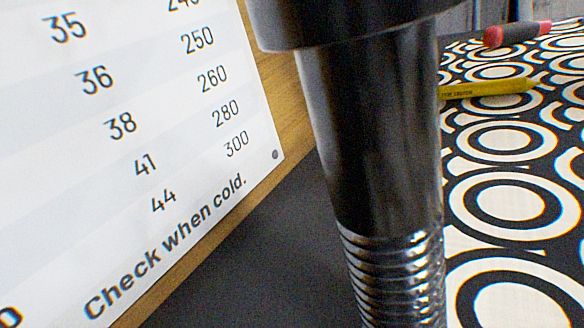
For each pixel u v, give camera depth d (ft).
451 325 0.382
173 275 0.569
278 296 0.500
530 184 0.542
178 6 0.521
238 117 0.650
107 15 0.437
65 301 0.427
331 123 0.205
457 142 0.707
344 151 0.210
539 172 0.561
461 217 0.521
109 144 0.454
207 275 0.580
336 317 0.444
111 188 0.462
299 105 0.830
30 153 0.383
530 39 1.135
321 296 0.479
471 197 0.553
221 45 0.599
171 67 0.521
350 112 0.192
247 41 0.651
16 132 0.371
